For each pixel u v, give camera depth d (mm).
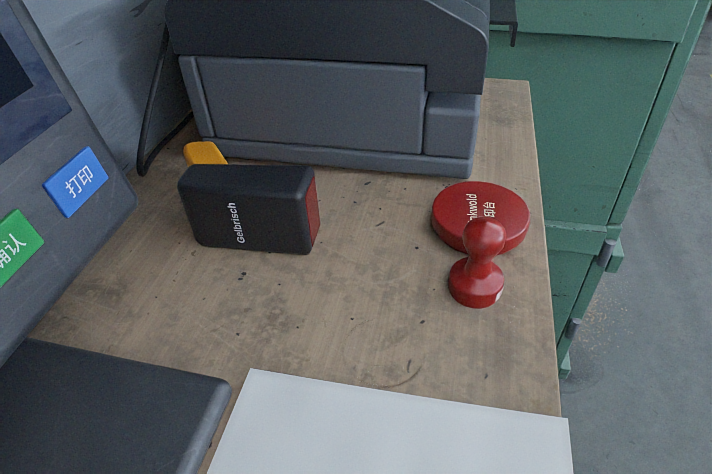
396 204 458
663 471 1185
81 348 346
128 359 319
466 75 399
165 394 296
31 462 265
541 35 664
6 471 261
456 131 436
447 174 470
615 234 872
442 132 440
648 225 1888
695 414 1294
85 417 285
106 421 283
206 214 393
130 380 304
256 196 371
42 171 252
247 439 289
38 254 250
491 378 316
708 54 3164
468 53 387
